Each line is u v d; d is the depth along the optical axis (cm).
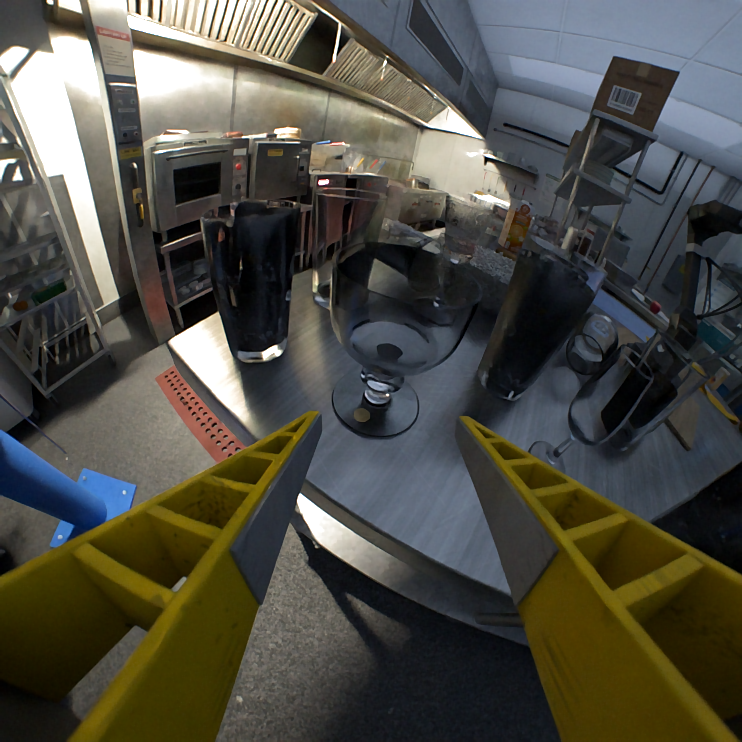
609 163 85.8
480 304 42.4
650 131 48.3
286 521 6.0
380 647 56.2
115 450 84.6
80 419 86.9
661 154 163.4
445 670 49.4
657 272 255.8
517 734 30.0
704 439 28.3
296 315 33.1
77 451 75.1
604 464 22.5
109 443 85.6
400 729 33.8
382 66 169.4
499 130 292.6
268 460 6.5
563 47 105.4
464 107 204.7
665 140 146.1
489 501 6.4
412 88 226.7
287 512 6.1
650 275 267.3
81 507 49.9
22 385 67.0
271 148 130.1
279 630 55.8
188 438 102.4
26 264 70.1
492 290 39.5
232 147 108.4
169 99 89.8
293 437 8.0
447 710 38.2
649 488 19.7
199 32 66.4
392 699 41.4
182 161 89.5
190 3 48.8
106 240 114.9
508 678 44.8
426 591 57.1
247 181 140.6
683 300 32.3
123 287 147.1
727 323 123.4
